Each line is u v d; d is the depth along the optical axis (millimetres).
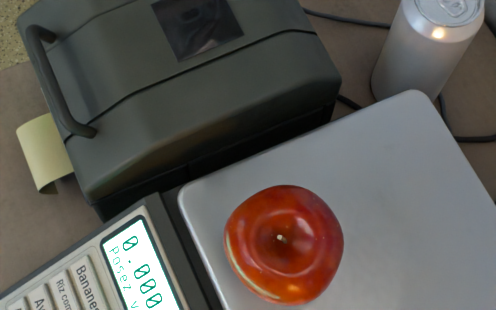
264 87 510
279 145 515
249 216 423
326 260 414
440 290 478
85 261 515
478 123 672
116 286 505
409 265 484
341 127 521
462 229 495
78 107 525
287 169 507
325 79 526
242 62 518
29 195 629
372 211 498
